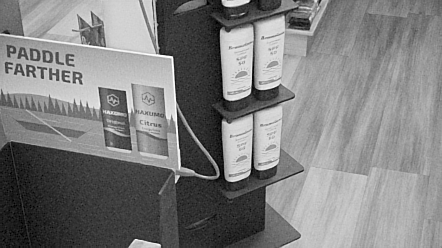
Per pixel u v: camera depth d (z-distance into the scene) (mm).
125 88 1322
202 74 1545
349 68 3695
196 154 1637
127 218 1481
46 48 1327
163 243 1381
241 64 1514
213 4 1481
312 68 3701
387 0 4369
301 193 2878
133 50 1323
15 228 1538
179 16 1450
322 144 3151
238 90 1544
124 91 1326
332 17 4187
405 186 2905
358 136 3197
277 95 1616
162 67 1275
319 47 3887
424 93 3486
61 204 1516
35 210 1548
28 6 4370
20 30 1695
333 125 3271
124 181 1432
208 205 1728
